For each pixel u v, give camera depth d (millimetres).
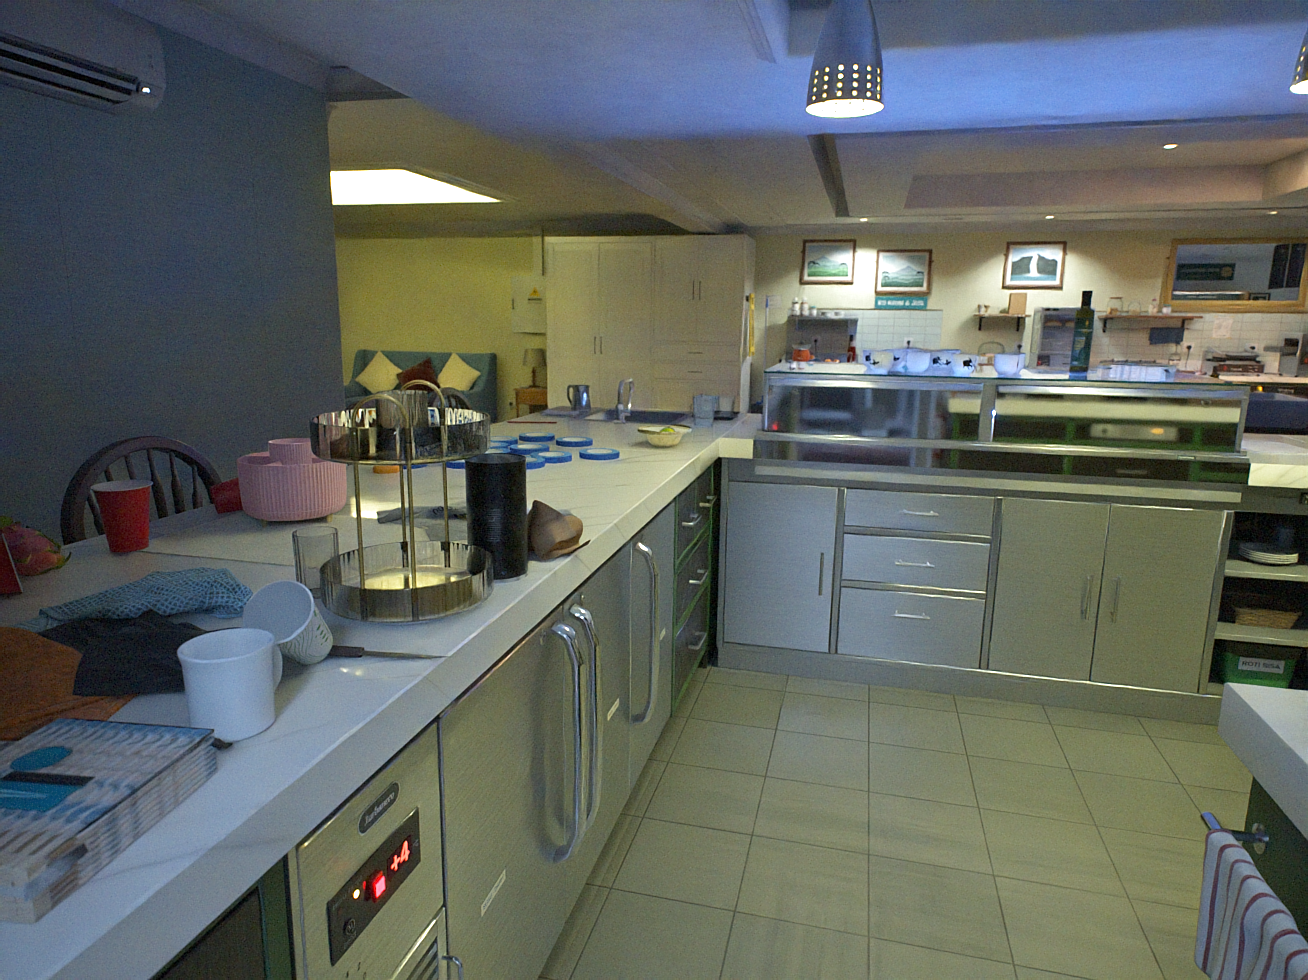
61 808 670
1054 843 2224
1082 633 2891
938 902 1993
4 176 2568
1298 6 2142
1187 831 2288
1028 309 8017
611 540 1776
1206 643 2801
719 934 1879
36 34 2407
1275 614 2825
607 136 3749
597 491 2096
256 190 3594
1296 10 2144
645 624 2242
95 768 729
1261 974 851
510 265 9208
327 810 852
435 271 9439
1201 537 2744
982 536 2914
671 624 2567
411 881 1095
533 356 9080
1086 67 2656
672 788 2451
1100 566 2836
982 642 2982
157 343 3144
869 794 2436
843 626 3094
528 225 9040
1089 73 2720
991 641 2972
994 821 2316
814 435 2976
